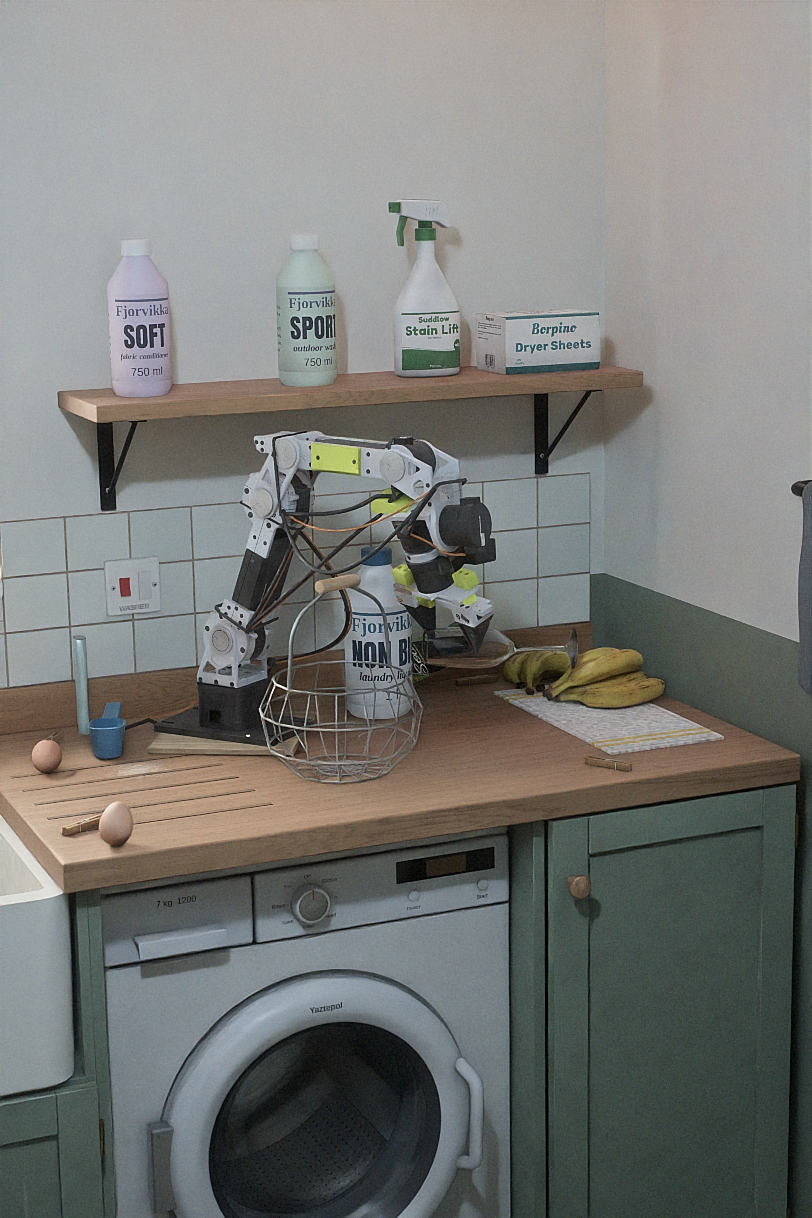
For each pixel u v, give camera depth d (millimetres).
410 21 3278
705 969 3054
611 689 3271
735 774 2996
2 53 3041
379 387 3136
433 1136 2973
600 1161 3042
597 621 3609
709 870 3025
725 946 3060
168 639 3296
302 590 3372
